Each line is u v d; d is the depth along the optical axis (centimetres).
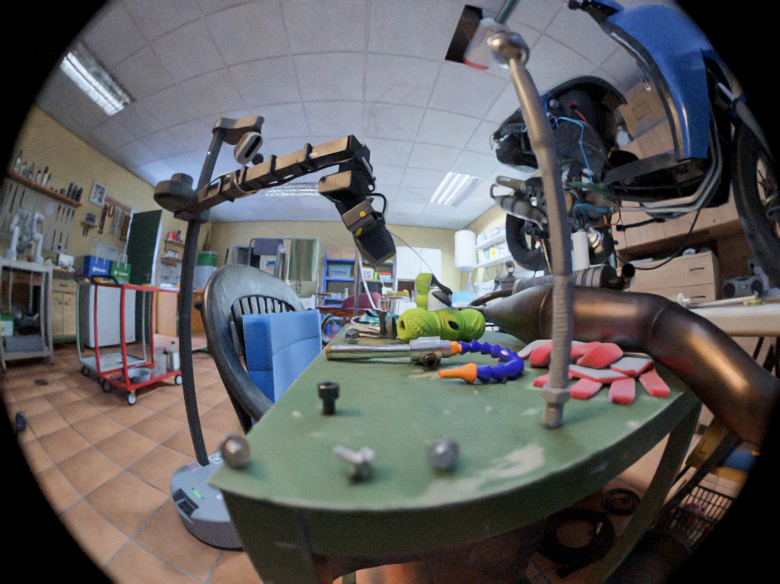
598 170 51.7
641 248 116.7
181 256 408.0
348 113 210.9
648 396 10.1
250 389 20.4
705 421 41.8
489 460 8.2
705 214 55.5
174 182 45.0
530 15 76.2
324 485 6.7
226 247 522.4
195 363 218.3
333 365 24.9
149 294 249.6
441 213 488.8
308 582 5.1
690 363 7.9
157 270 332.7
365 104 198.1
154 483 44.9
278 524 5.4
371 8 91.9
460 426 11.8
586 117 56.4
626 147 110.3
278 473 6.8
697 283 66.7
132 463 47.1
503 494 6.4
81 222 138.4
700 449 12.7
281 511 5.5
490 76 147.4
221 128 63.5
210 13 61.9
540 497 6.6
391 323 41.0
